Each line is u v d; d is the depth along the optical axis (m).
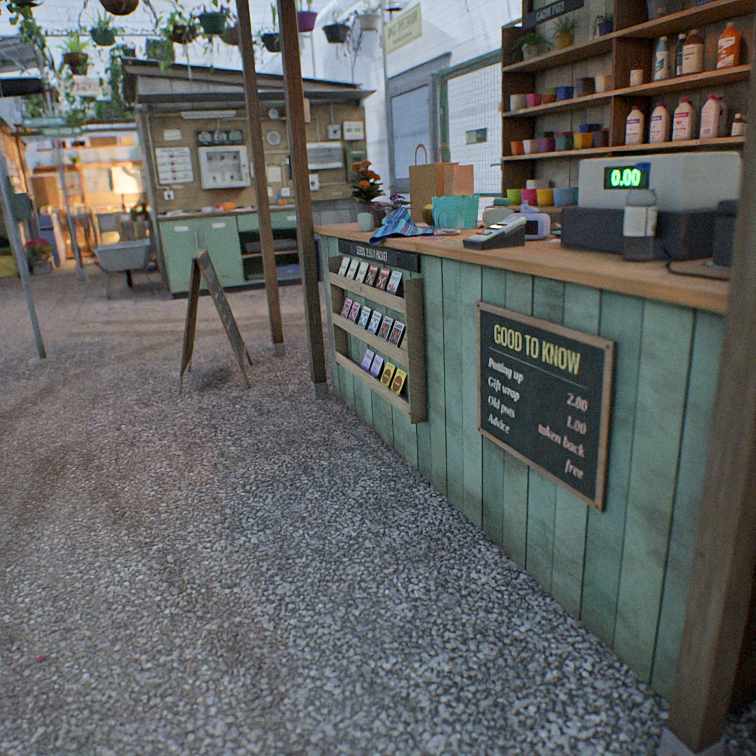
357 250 2.534
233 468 2.559
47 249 9.939
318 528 2.069
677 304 1.072
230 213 6.593
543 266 1.367
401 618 1.622
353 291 2.509
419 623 1.592
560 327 1.375
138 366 4.168
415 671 1.440
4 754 1.254
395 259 2.181
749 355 0.852
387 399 2.350
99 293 7.508
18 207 4.126
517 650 1.482
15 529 2.165
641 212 1.273
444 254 1.796
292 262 7.504
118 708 1.372
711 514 0.961
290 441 2.793
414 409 2.158
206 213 6.501
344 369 3.047
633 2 3.191
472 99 5.238
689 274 1.110
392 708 1.339
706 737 1.070
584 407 1.342
